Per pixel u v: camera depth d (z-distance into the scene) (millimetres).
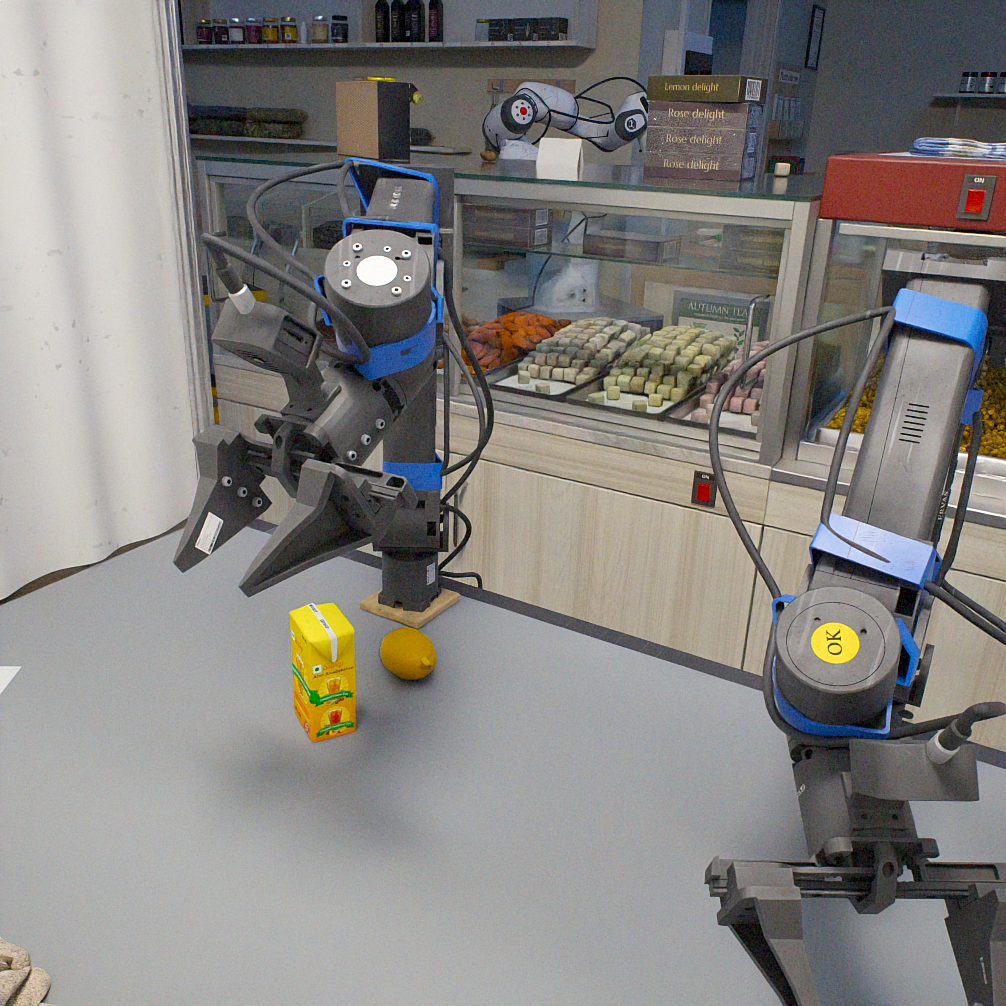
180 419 1203
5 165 937
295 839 704
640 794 763
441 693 888
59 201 986
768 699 539
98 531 1113
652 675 927
